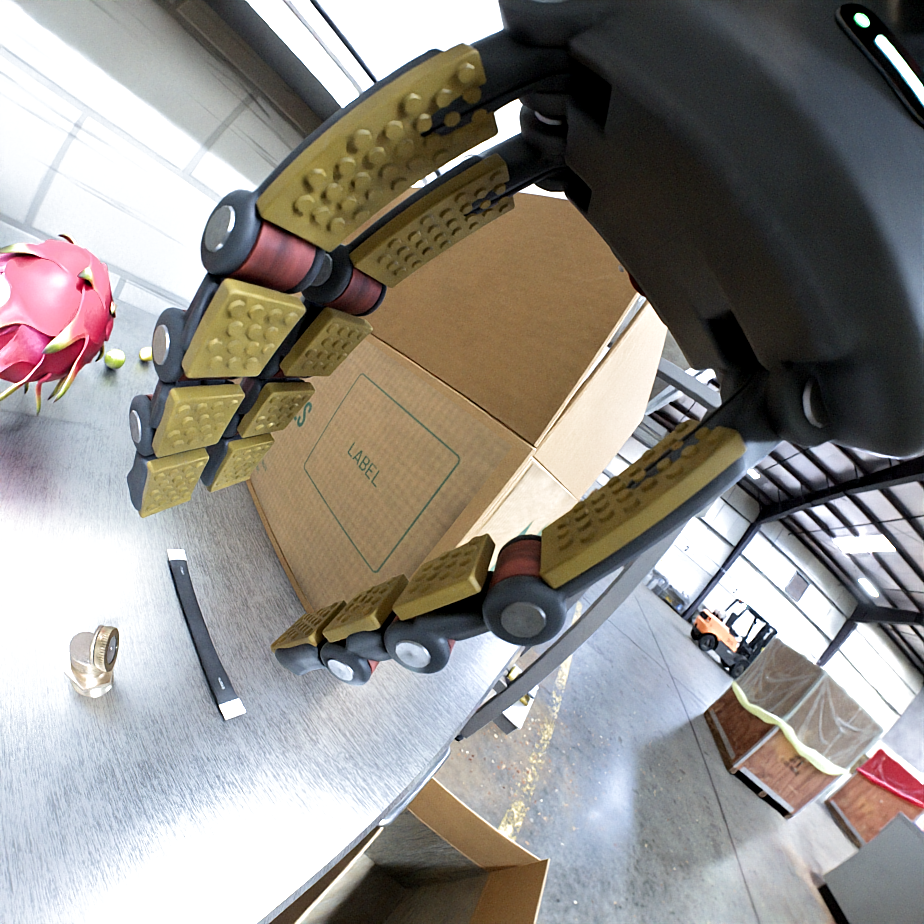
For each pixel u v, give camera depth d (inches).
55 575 2.81
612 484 2.11
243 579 6.93
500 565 2.24
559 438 6.22
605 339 5.06
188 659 4.15
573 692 66.14
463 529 5.90
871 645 253.69
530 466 5.94
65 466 4.30
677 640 231.09
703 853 24.24
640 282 2.11
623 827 29.48
